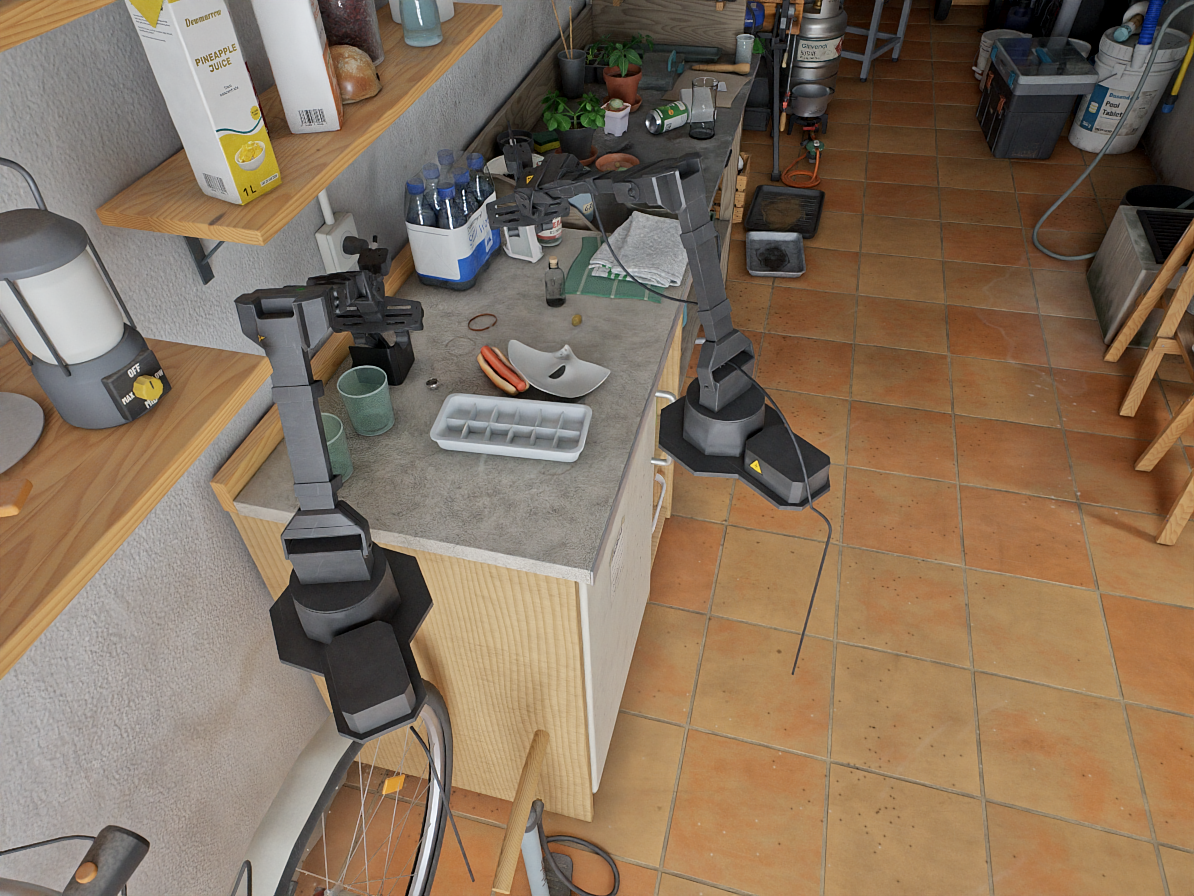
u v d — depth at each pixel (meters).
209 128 0.923
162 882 1.336
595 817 1.792
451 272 1.640
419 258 1.643
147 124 1.054
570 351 1.486
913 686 1.993
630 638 1.887
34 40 0.897
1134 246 2.813
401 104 1.213
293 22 1.036
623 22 2.721
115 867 0.696
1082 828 1.754
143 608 1.181
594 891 1.687
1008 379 2.802
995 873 1.694
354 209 1.554
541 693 1.443
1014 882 1.682
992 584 2.201
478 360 1.455
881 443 2.599
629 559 1.661
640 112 2.393
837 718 1.939
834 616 2.142
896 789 1.818
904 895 1.668
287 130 1.140
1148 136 3.985
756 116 4.266
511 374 1.416
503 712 1.533
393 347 1.408
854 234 3.524
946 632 2.099
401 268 1.690
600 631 1.448
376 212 1.635
